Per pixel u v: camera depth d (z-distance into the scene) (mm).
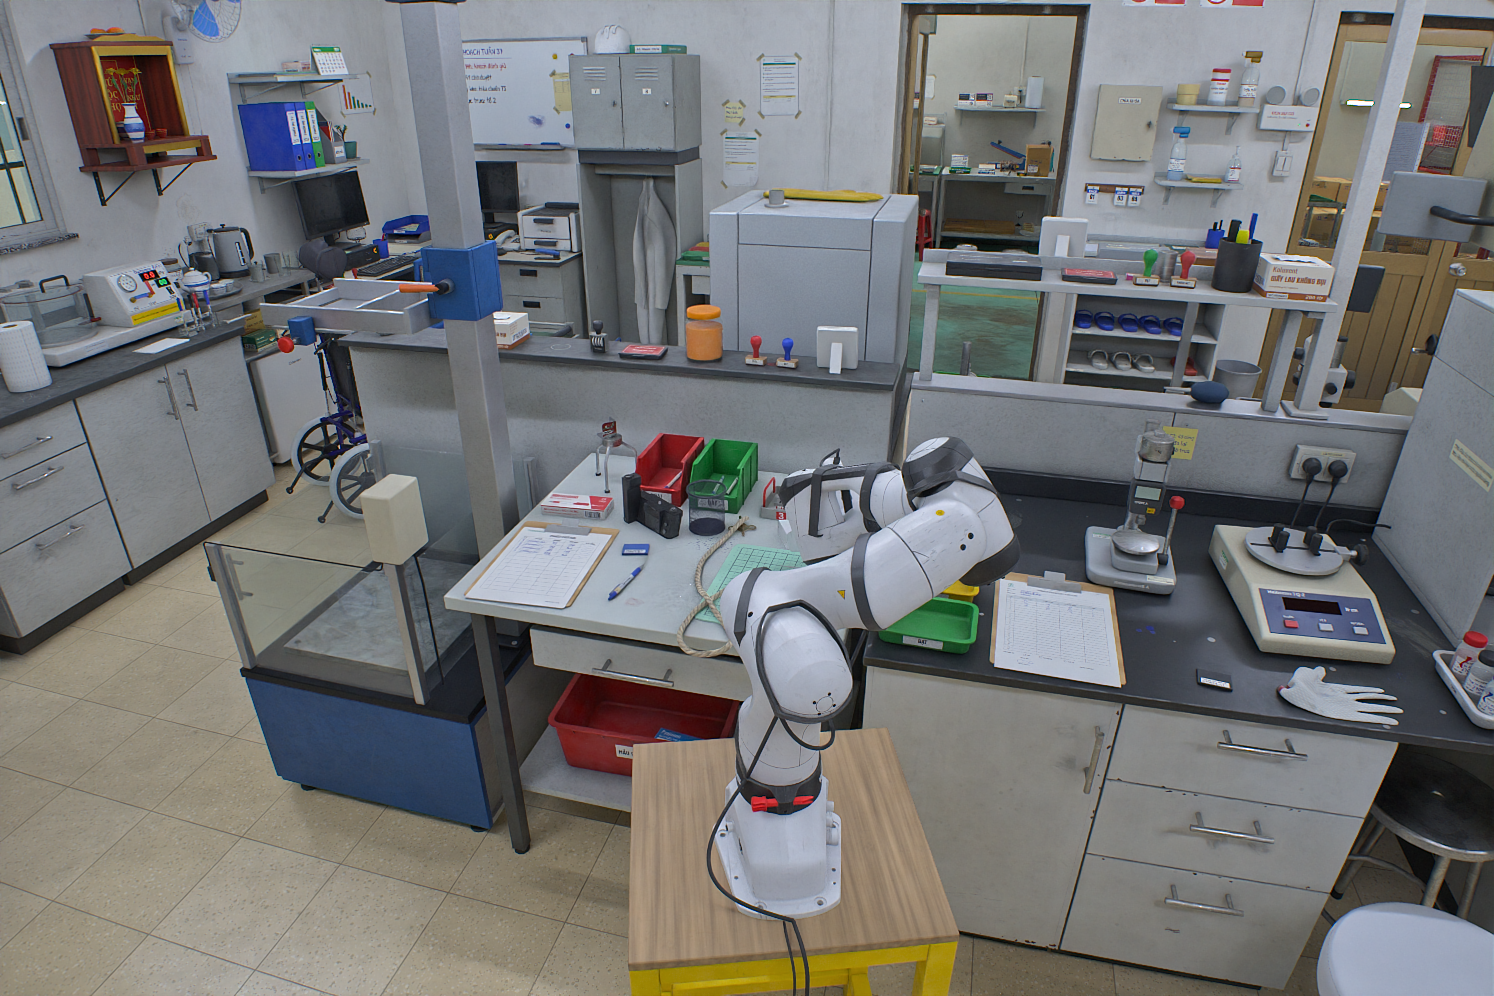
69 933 1875
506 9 4908
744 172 4978
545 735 2210
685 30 4725
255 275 3946
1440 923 1349
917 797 1680
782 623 1056
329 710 2081
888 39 4497
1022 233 8596
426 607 1953
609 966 1846
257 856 2090
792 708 1003
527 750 2309
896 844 1231
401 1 1584
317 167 4361
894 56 4525
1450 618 1560
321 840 2141
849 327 2091
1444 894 1888
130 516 3092
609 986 1804
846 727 2240
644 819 1273
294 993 1771
